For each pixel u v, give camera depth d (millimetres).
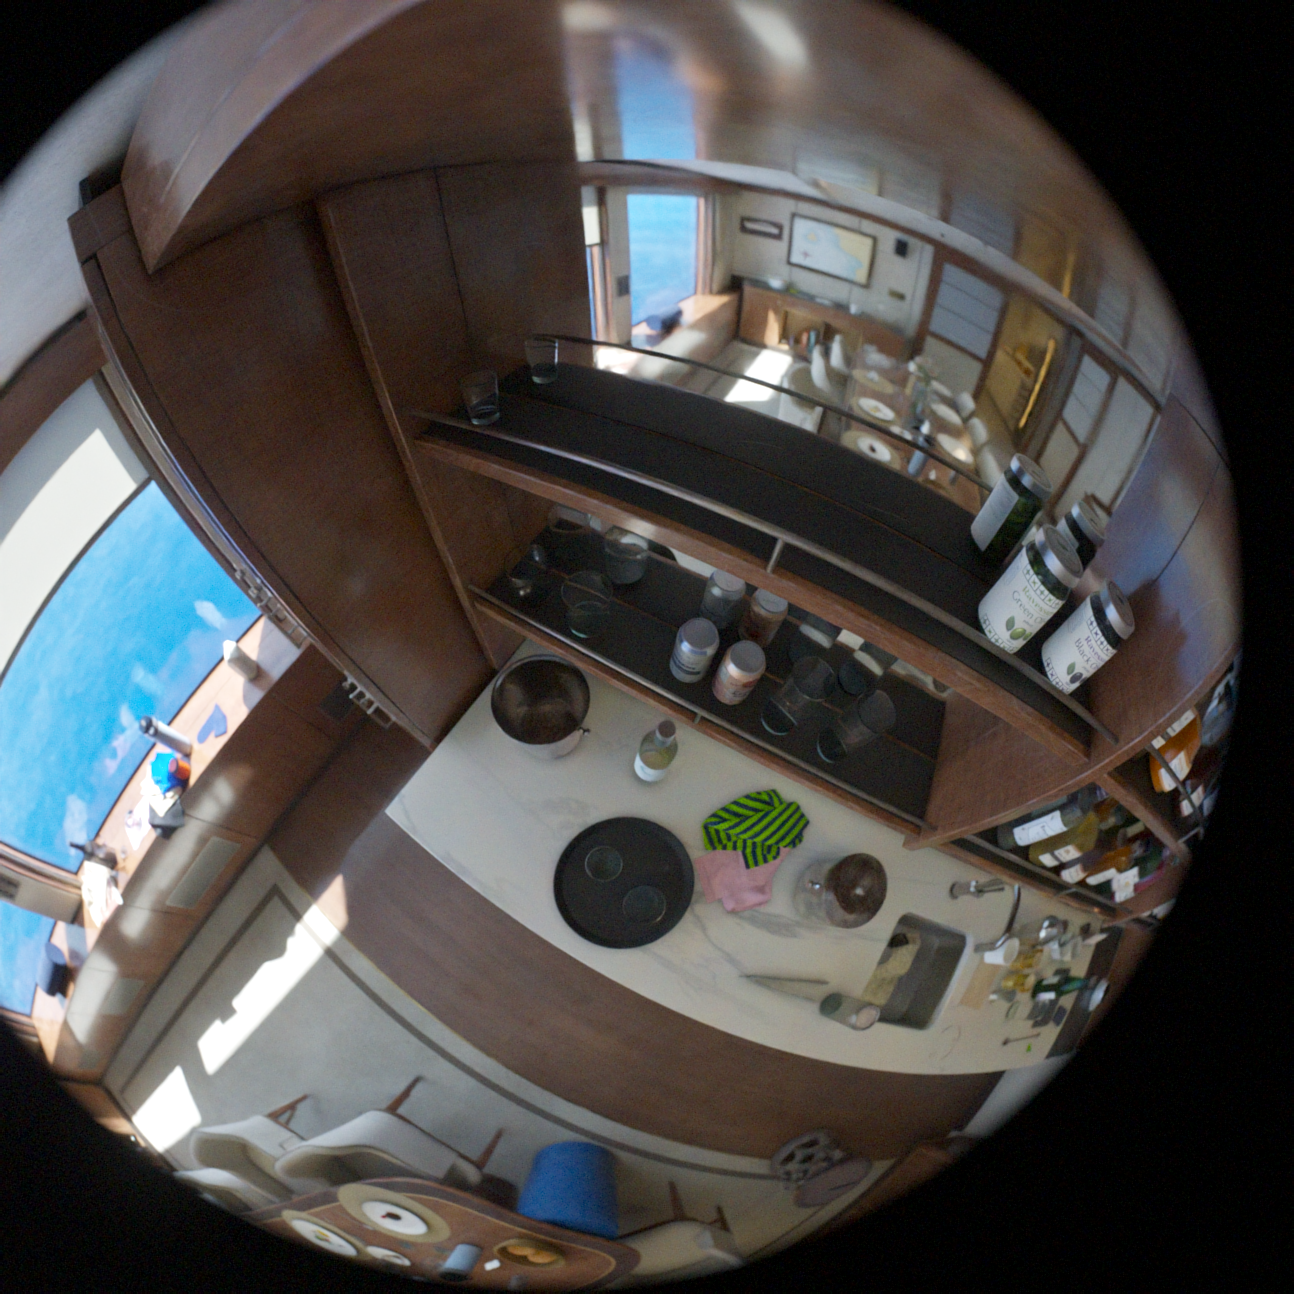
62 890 650
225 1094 614
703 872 777
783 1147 483
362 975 1286
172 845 1115
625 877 792
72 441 630
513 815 904
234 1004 1069
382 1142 453
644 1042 1062
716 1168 493
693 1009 588
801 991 559
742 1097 783
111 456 779
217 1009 1019
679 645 629
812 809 816
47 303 207
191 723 1327
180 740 1202
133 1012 715
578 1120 822
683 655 630
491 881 814
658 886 771
